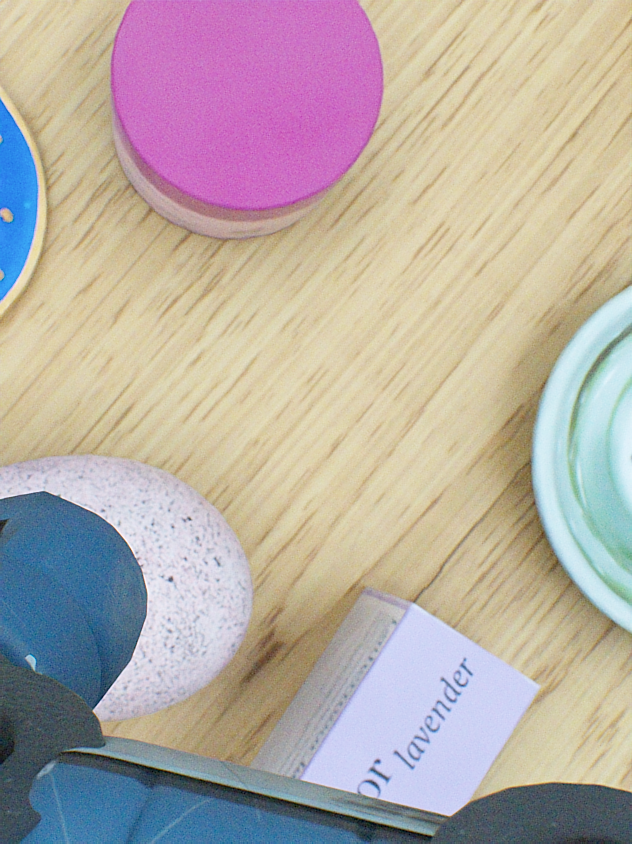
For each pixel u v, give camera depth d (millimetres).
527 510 401
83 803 79
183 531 339
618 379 395
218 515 355
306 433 395
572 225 405
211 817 78
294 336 395
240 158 347
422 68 402
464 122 403
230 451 392
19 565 122
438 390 399
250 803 79
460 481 399
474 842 78
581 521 389
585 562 380
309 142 349
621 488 395
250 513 392
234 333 393
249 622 391
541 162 405
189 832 77
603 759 401
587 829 79
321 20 350
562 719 400
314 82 350
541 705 399
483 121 404
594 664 401
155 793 80
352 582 395
